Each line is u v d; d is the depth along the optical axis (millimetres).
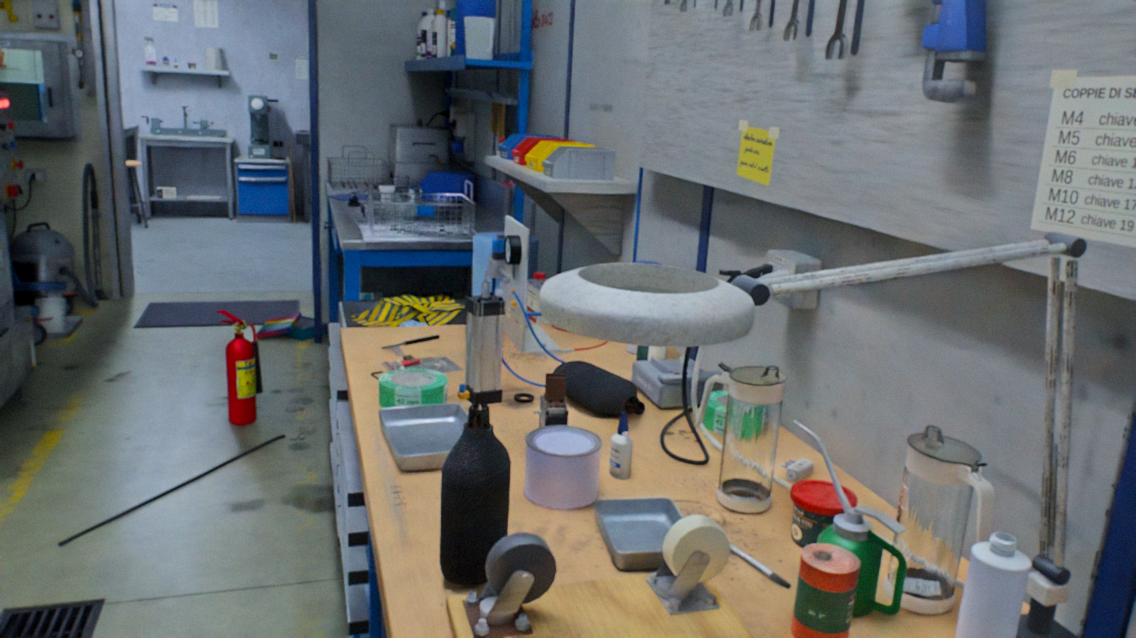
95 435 3478
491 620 888
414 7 4532
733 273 727
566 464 1173
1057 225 923
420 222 3396
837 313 1386
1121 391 907
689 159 1789
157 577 2535
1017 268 976
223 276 6268
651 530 1146
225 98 8692
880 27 1195
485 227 3396
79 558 2610
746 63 1554
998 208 1001
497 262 1967
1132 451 895
